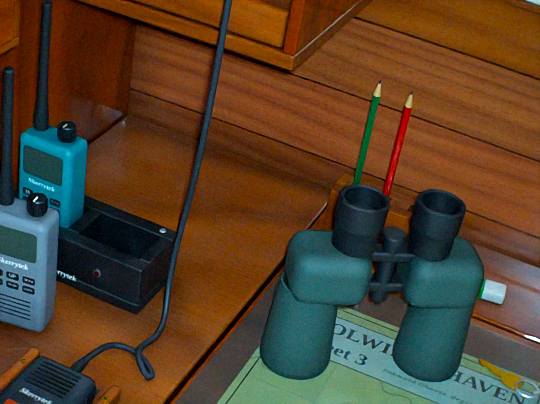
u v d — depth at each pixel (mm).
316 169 1242
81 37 1139
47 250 917
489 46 1076
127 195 1171
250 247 1125
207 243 1120
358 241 894
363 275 906
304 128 1222
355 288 911
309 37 933
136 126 1294
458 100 1121
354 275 903
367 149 1106
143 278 990
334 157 1223
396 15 1104
